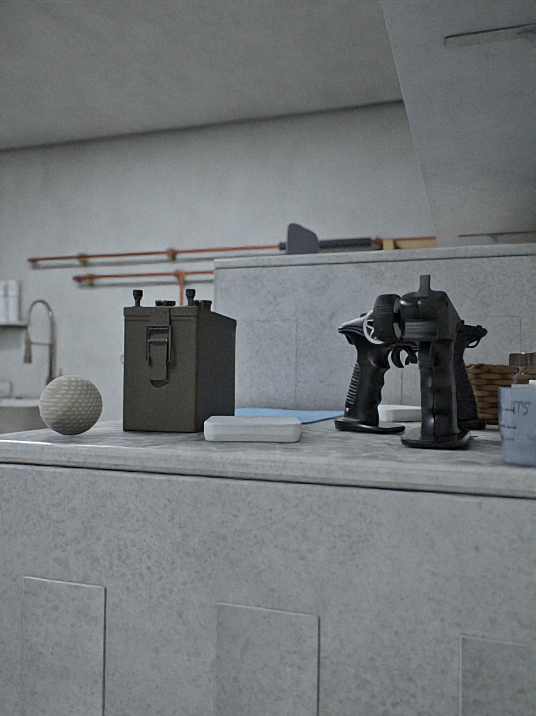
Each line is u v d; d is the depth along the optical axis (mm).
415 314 606
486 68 751
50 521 643
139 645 608
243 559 577
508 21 651
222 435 687
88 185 3684
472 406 889
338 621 548
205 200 3447
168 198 3518
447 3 621
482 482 514
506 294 1179
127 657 611
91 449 632
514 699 501
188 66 2792
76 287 3691
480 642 510
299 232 1642
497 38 678
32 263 3786
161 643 600
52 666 636
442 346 656
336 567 550
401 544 533
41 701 639
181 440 695
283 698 560
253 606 573
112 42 2596
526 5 622
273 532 569
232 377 949
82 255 3588
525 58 726
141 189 3573
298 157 3287
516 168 1111
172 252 3407
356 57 2694
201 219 3452
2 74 2889
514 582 505
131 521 614
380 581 538
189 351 777
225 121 3399
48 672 637
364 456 579
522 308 1170
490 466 525
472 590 514
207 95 3082
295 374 1302
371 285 1259
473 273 1198
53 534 641
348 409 839
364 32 2497
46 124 3471
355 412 831
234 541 580
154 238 3539
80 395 701
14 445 661
